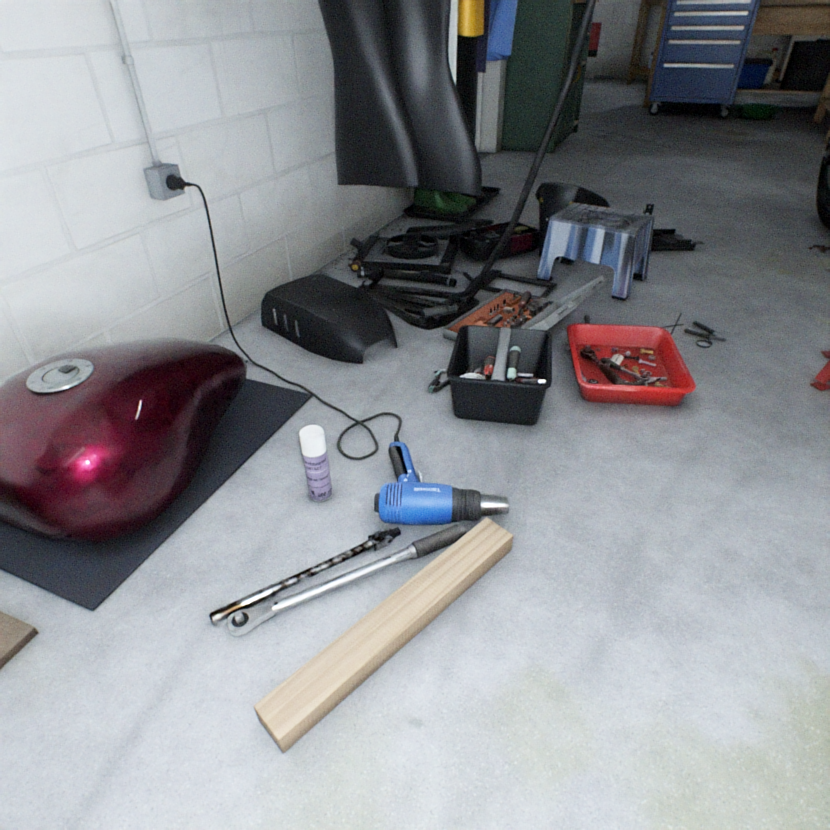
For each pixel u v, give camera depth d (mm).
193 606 1020
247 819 752
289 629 979
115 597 1038
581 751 813
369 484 1271
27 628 969
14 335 1263
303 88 1962
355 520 1183
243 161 1783
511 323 1800
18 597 1042
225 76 1639
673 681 894
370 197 2556
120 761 812
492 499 1145
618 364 1659
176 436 1159
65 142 1267
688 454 1336
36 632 976
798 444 1359
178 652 948
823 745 814
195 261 1696
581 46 1342
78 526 1038
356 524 1174
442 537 1101
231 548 1128
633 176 3417
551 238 2073
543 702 870
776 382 1577
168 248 1594
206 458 1341
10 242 1211
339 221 2367
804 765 793
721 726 837
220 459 1337
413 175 1927
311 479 1193
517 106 3897
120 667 928
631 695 877
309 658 935
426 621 970
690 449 1350
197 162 1618
